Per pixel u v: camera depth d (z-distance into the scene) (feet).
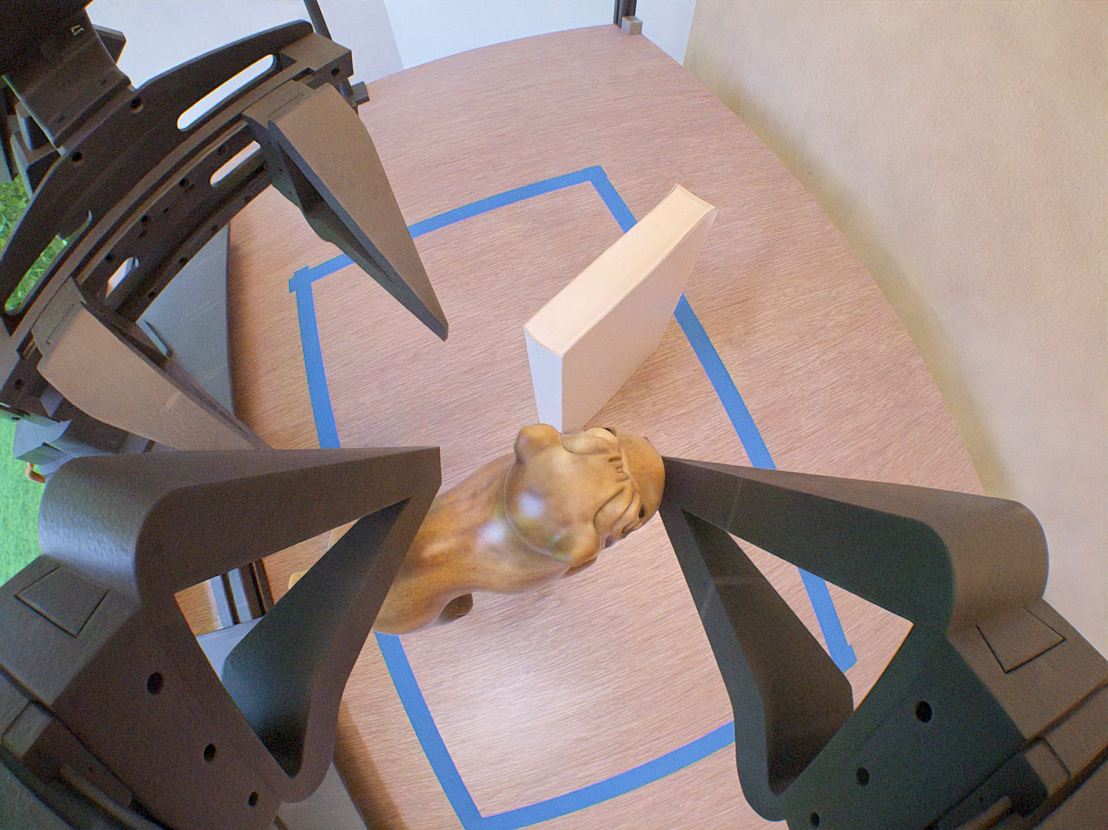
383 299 1.369
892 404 1.228
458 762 0.945
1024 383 1.229
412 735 0.968
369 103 1.745
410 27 3.073
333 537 0.316
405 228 0.329
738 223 1.448
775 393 1.246
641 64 1.796
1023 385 1.237
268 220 1.521
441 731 0.974
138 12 1.610
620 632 1.056
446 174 1.542
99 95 0.182
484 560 0.315
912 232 1.600
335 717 0.171
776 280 1.371
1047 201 0.848
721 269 1.383
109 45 0.223
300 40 0.317
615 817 0.884
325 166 0.291
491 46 1.881
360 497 0.207
